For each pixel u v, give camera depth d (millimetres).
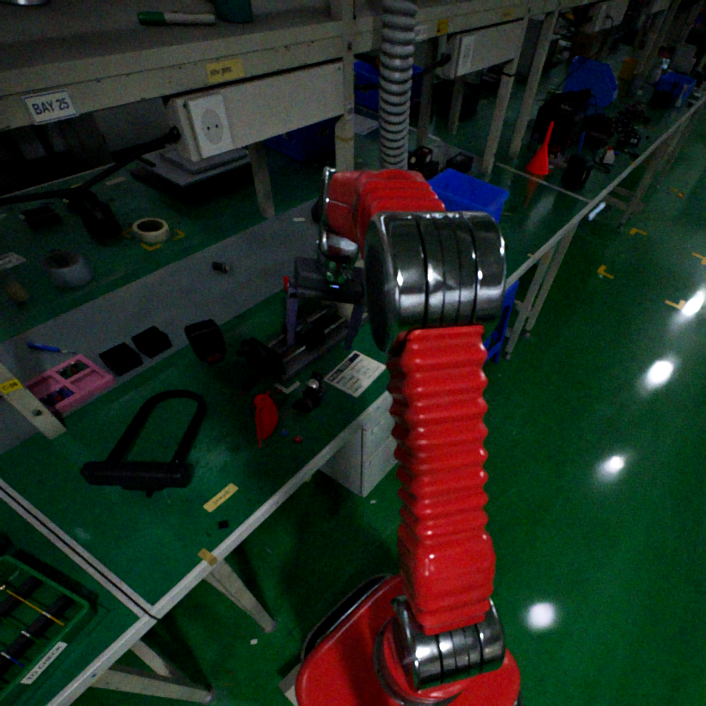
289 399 973
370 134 1866
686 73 3254
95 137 2545
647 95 2795
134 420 833
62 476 798
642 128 2398
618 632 1608
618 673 1524
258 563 1579
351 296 642
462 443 358
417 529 383
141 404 913
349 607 865
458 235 289
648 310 2864
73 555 722
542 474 1979
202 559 746
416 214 291
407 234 280
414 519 394
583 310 2766
